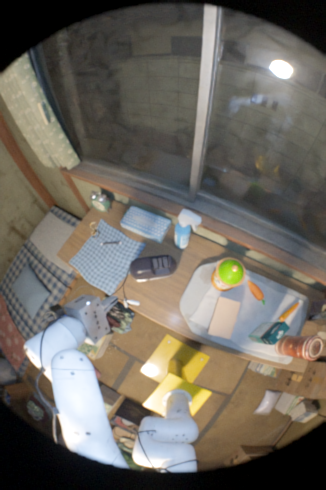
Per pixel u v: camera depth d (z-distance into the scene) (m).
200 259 0.800
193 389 0.537
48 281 1.346
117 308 1.219
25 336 1.052
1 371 0.693
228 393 0.984
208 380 1.061
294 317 0.618
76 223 1.658
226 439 0.699
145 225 0.834
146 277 0.702
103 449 0.087
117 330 1.211
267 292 0.685
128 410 0.777
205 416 0.873
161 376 1.075
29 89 0.337
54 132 0.592
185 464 0.122
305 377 0.727
